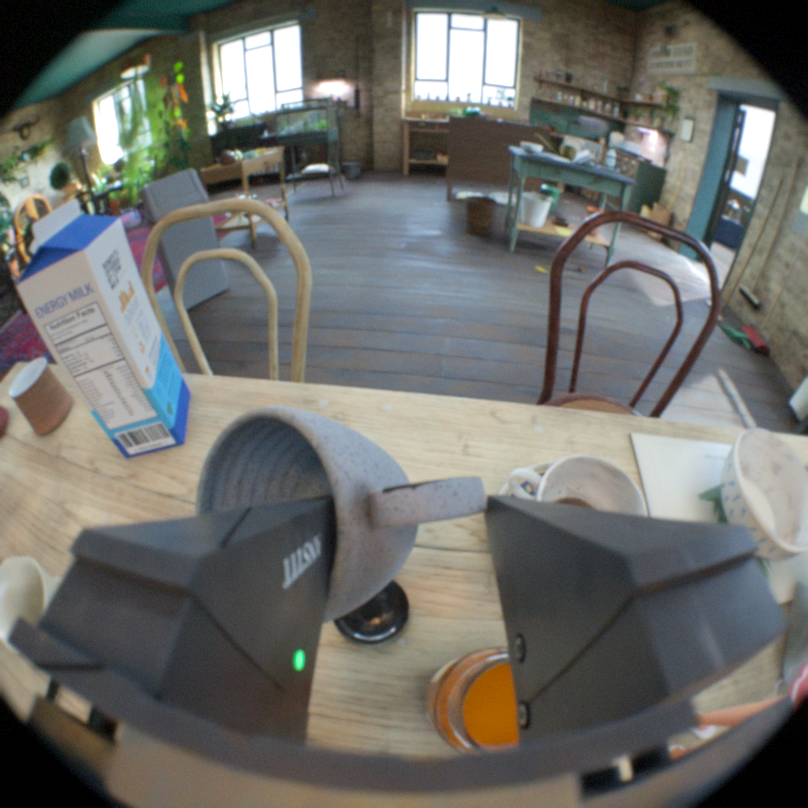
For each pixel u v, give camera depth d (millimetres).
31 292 165
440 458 332
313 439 116
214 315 1913
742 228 3718
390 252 2438
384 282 2113
